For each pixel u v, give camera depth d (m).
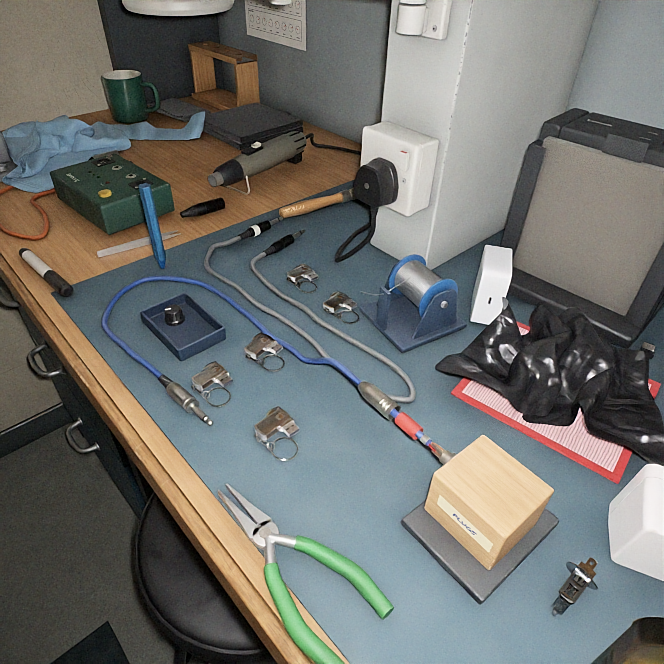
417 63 0.556
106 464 1.218
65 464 1.496
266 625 0.353
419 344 0.569
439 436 0.478
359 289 0.657
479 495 0.362
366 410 0.501
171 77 1.231
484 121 0.599
